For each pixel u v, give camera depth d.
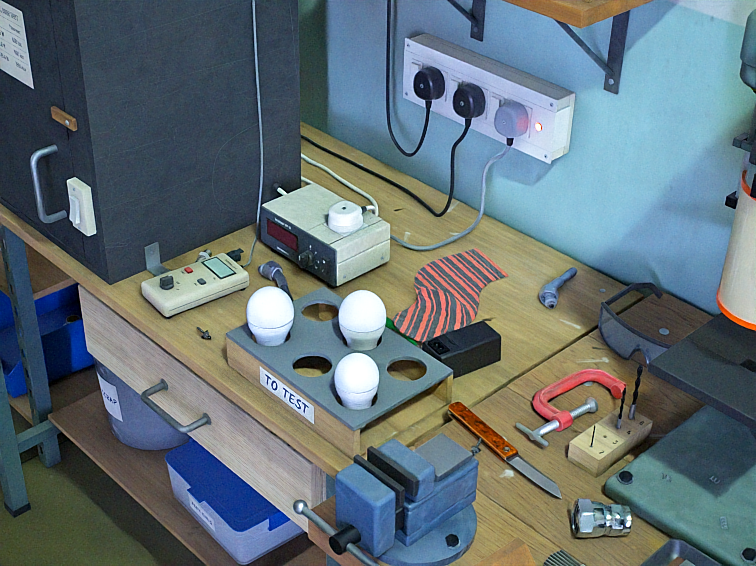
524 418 1.354
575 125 1.598
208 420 1.529
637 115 1.515
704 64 1.413
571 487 1.260
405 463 1.134
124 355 1.655
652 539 1.199
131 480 2.179
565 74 1.578
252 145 1.677
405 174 1.880
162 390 1.605
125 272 1.611
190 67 1.541
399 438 1.351
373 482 1.111
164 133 1.557
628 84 1.507
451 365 1.426
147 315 1.545
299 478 1.412
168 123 1.555
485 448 1.310
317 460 1.331
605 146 1.573
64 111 1.507
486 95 1.635
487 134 1.667
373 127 1.916
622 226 1.603
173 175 1.598
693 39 1.412
